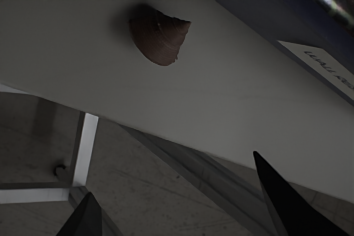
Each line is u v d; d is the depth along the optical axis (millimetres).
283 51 323
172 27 255
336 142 409
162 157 769
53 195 1093
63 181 1155
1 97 1090
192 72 300
